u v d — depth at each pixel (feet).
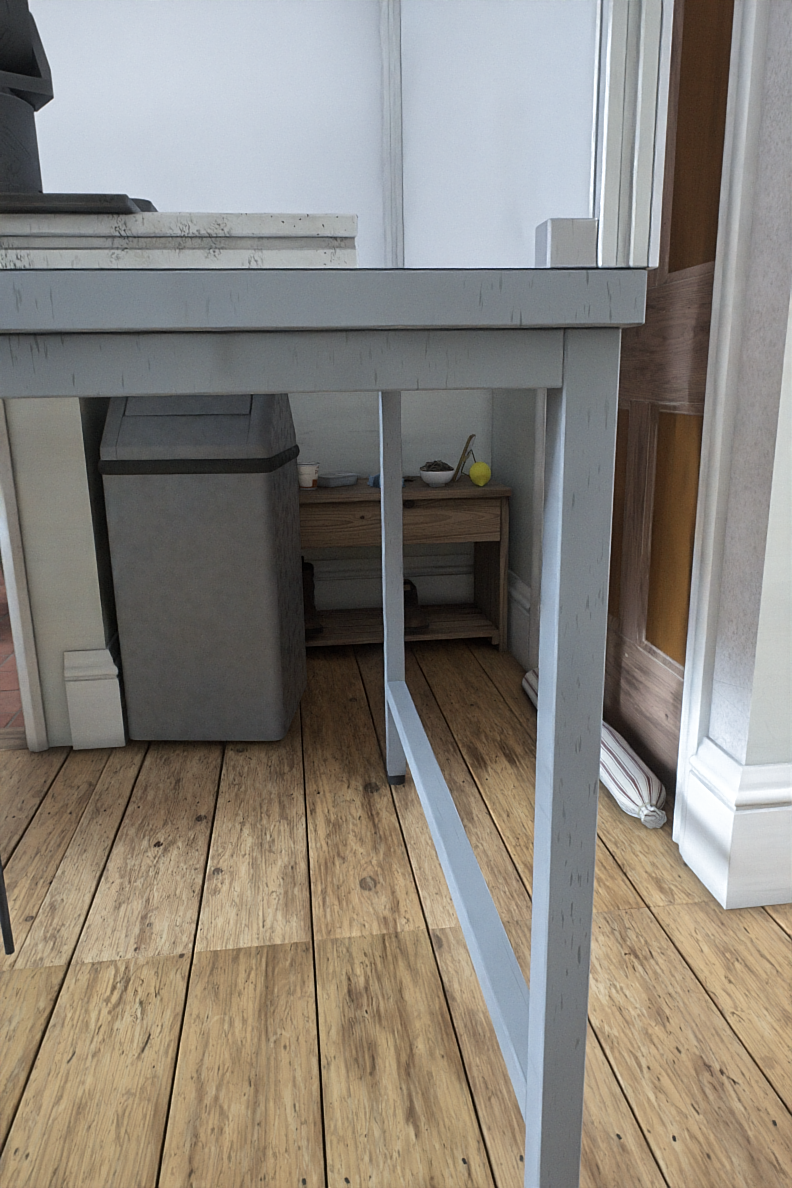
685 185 4.716
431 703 6.707
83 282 1.457
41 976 3.695
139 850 4.675
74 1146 2.871
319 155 4.547
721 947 3.807
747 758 3.972
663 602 5.253
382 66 4.405
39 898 4.257
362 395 8.298
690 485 4.827
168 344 1.531
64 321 1.469
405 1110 2.989
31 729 5.910
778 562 3.742
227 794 5.290
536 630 7.146
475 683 7.123
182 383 1.550
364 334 1.570
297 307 1.513
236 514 5.547
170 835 4.824
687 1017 3.397
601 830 4.799
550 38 2.061
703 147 4.500
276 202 4.578
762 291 3.648
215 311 1.496
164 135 4.429
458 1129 2.910
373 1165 2.783
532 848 4.629
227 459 5.450
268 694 5.858
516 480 7.706
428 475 7.525
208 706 5.902
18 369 1.509
